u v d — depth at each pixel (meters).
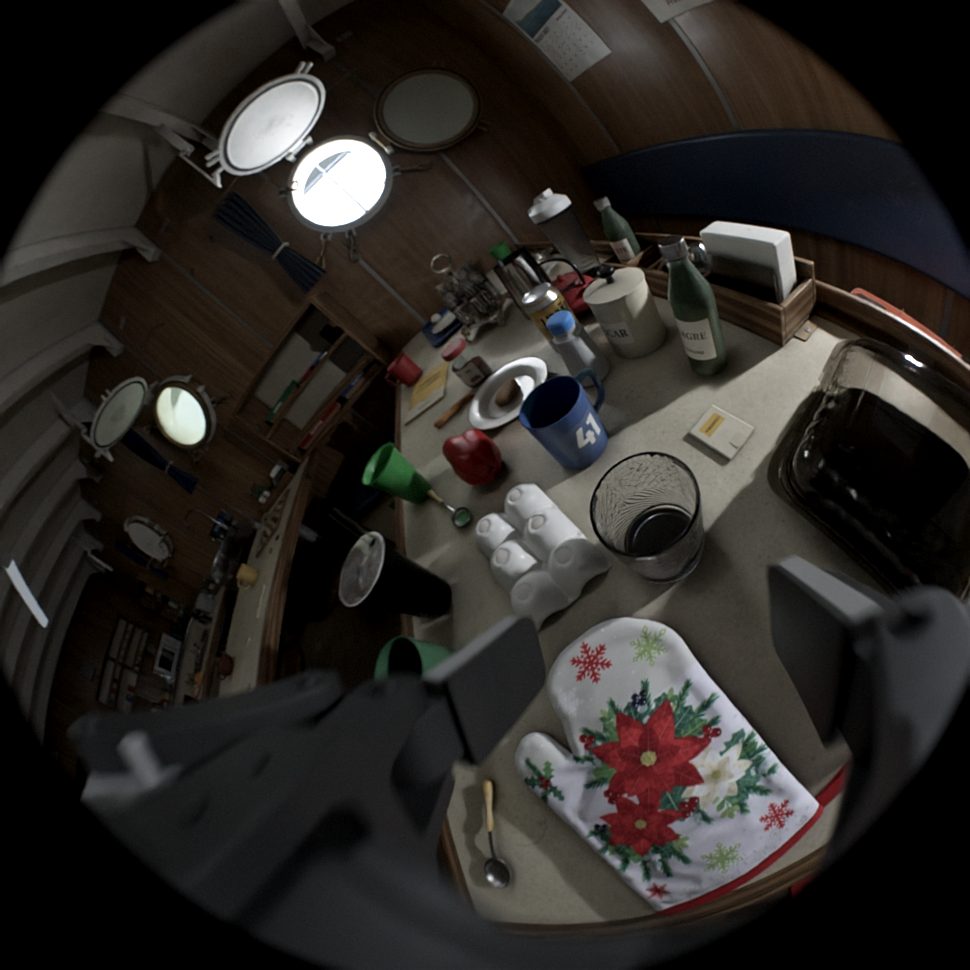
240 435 1.449
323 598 1.242
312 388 1.427
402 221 1.072
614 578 0.272
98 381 0.862
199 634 2.250
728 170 0.445
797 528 0.176
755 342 0.281
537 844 0.142
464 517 0.458
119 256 0.576
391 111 0.684
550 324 0.388
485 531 0.364
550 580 0.292
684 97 0.336
